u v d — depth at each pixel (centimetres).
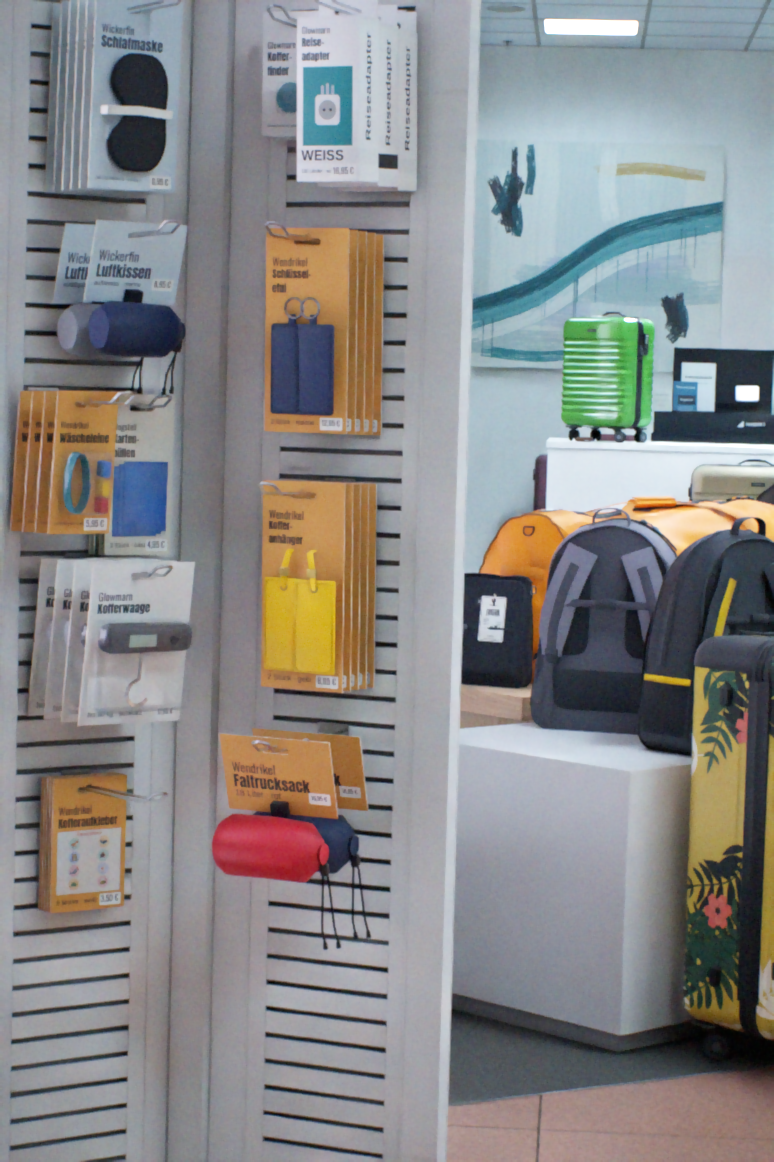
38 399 323.9
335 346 321.5
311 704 336.6
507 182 1645.0
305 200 333.5
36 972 334.9
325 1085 338.4
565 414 1189.8
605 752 524.0
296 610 324.8
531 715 558.2
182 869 344.2
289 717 339.2
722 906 494.1
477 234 1648.3
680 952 512.4
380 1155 337.1
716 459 1166.5
